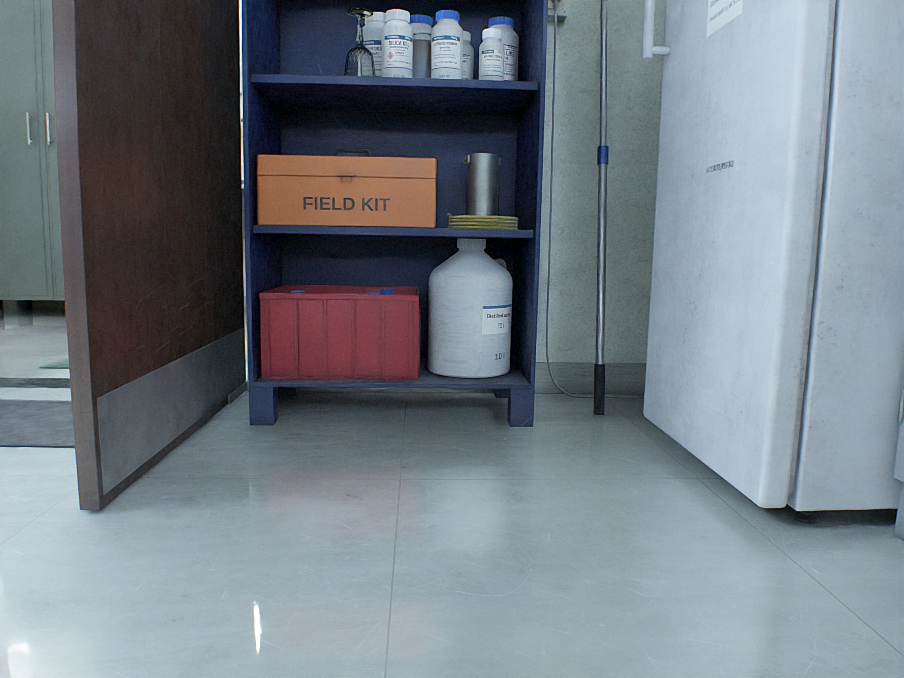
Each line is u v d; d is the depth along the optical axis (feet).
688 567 3.169
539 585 2.986
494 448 4.984
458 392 6.779
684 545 3.406
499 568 3.139
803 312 3.399
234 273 6.192
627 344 6.832
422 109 6.159
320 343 5.518
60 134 3.314
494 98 5.623
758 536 3.518
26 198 11.852
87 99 3.398
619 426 5.648
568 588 2.963
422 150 6.395
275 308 5.457
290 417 5.729
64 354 8.489
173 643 2.480
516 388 5.522
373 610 2.754
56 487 3.992
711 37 4.193
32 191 11.840
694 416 4.431
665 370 4.970
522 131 6.088
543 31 5.118
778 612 2.771
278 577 3.005
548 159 6.520
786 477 3.527
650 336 5.304
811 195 3.311
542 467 4.579
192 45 4.929
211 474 4.300
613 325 6.796
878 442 3.526
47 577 2.925
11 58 11.485
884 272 3.389
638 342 6.835
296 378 5.551
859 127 3.273
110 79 3.645
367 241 6.495
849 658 2.446
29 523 3.479
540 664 2.413
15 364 7.760
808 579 3.053
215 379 5.650
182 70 4.742
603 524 3.655
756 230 3.627
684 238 4.634
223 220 5.820
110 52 3.633
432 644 2.526
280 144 6.319
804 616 2.739
